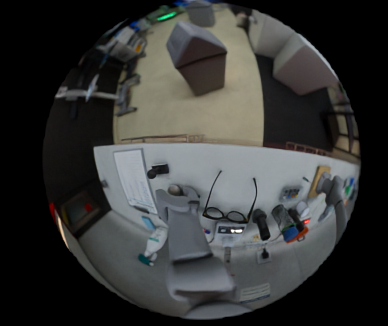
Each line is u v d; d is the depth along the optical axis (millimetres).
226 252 244
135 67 991
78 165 607
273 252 272
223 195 300
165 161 306
